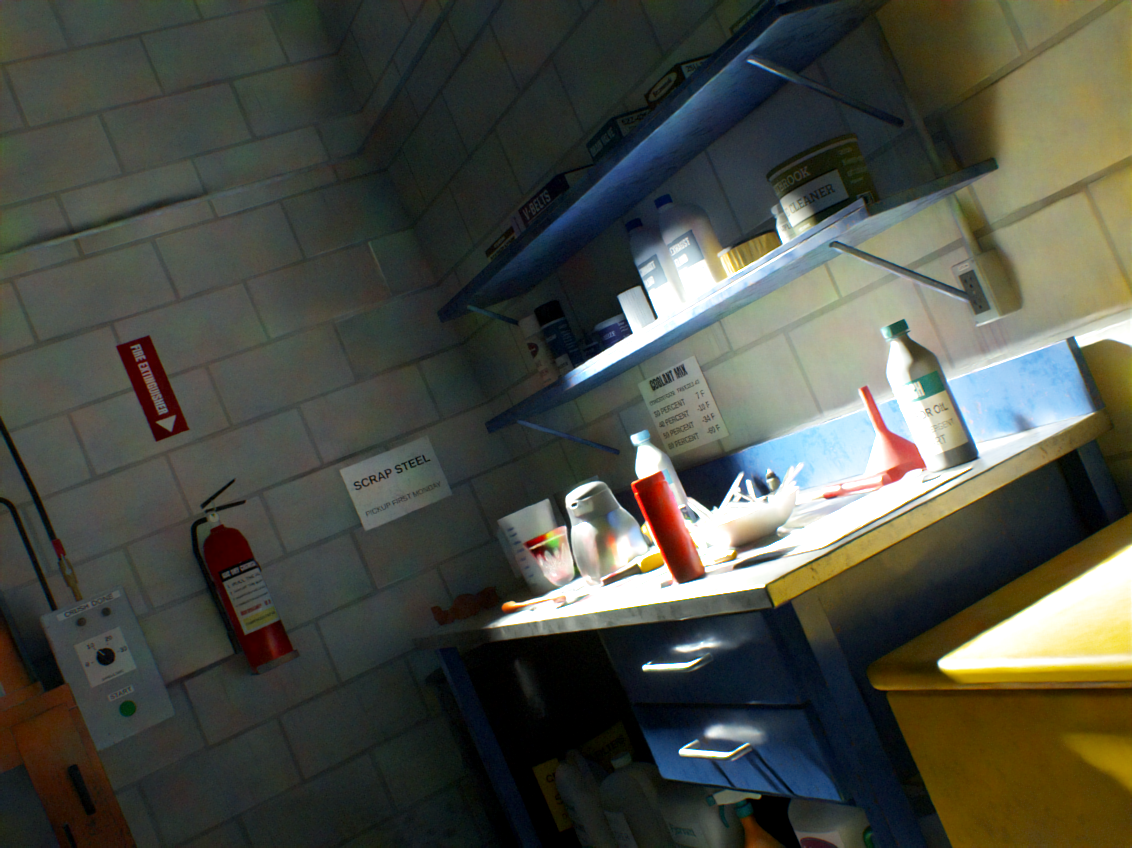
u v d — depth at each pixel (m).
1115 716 1.287
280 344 3.837
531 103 3.147
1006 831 1.505
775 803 3.056
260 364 3.803
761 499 2.204
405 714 3.763
